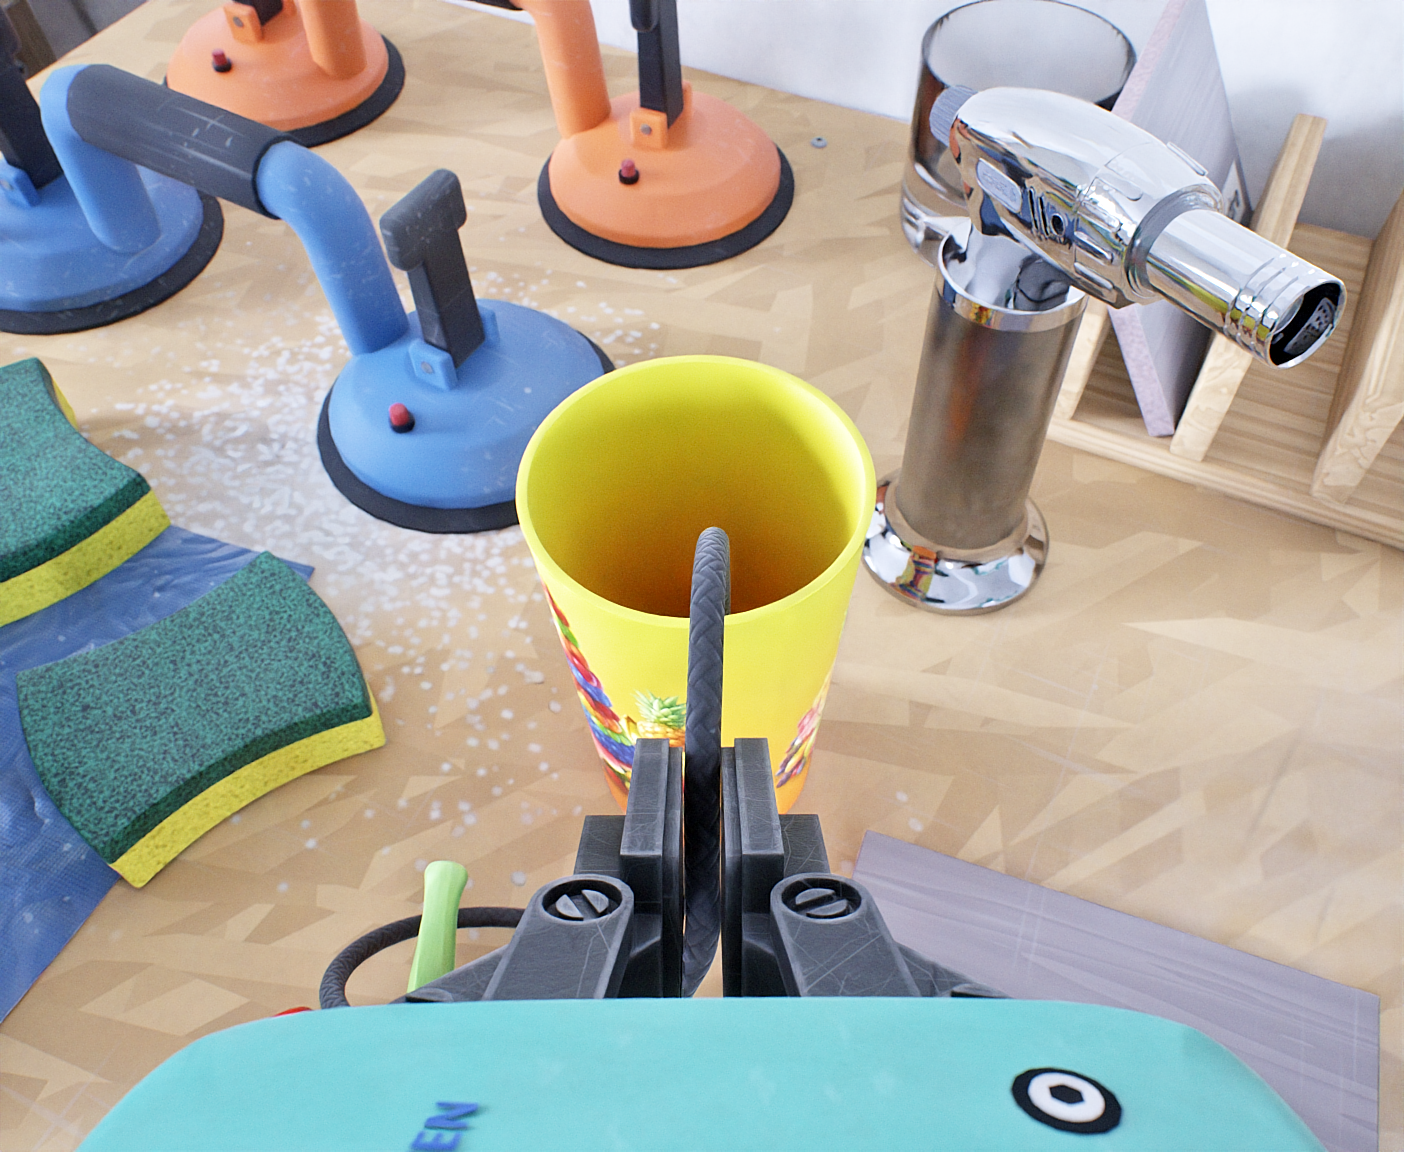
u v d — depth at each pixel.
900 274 0.496
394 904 0.334
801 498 0.302
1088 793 0.353
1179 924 0.329
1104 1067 0.095
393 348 0.429
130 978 0.322
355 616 0.393
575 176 0.504
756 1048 0.096
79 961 0.325
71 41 0.800
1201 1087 0.093
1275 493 0.411
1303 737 0.364
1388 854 0.341
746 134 0.513
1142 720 0.368
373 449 0.412
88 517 0.383
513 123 0.563
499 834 0.346
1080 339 0.399
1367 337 0.410
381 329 0.425
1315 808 0.350
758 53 0.574
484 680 0.378
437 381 0.412
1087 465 0.431
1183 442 0.412
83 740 0.332
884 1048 0.096
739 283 0.493
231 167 0.390
